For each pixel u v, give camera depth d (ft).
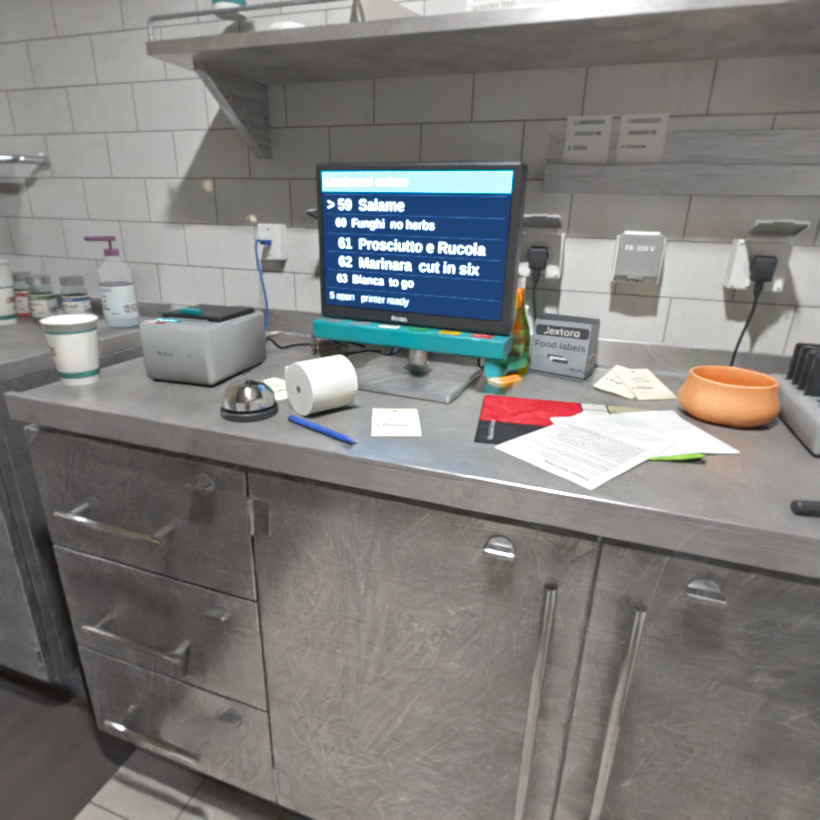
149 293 4.781
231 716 3.088
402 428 2.505
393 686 2.603
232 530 2.625
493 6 2.720
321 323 3.182
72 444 2.816
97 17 4.088
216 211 4.288
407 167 2.787
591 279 3.522
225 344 3.059
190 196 4.322
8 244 5.158
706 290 3.322
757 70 2.903
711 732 2.099
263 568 2.639
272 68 3.361
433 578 2.309
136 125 4.277
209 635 2.952
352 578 2.465
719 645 1.970
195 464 2.564
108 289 4.318
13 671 4.666
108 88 4.253
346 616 2.556
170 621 3.029
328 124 3.767
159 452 2.640
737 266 3.082
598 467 2.166
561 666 2.235
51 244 4.977
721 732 2.084
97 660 3.417
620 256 3.235
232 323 3.108
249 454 2.361
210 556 2.740
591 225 3.419
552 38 2.664
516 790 2.357
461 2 3.260
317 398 2.541
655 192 3.191
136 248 4.668
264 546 2.588
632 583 2.006
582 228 3.442
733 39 2.611
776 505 1.917
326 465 2.239
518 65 3.155
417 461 2.186
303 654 2.746
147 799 3.735
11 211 5.010
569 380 3.326
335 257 3.107
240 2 3.226
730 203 3.136
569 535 2.038
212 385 3.033
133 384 3.044
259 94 3.751
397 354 3.836
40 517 3.790
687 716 2.112
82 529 3.025
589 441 2.406
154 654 2.934
